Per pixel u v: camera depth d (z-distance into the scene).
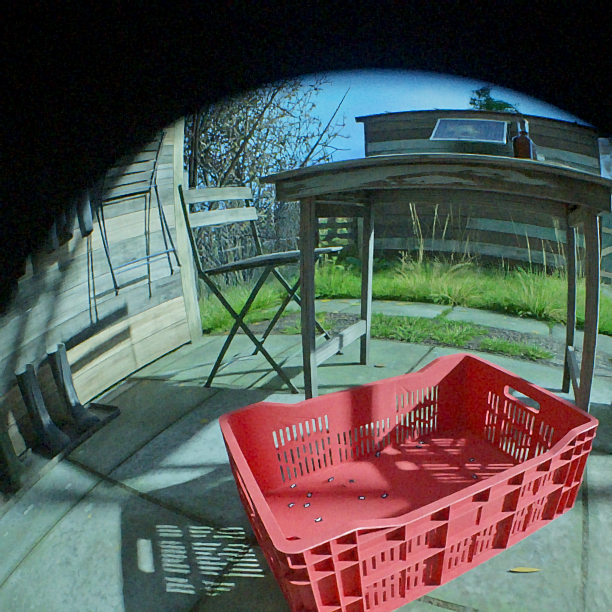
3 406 0.908
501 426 0.879
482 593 0.614
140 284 1.417
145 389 1.425
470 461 0.881
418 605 0.603
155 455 0.987
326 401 0.775
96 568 0.652
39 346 1.007
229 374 1.431
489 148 2.386
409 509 0.763
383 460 0.895
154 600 0.602
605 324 1.968
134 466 0.950
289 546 0.424
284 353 1.579
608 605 0.563
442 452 0.914
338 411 0.803
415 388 0.871
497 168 0.508
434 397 0.914
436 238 3.279
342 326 1.885
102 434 1.134
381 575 0.528
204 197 0.918
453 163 0.531
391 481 0.833
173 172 1.217
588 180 0.440
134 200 1.114
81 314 1.165
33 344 0.971
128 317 1.434
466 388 0.941
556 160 2.202
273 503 0.789
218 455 0.965
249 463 0.759
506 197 0.900
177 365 1.625
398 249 3.501
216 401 1.235
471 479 0.831
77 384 1.280
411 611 0.594
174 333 1.758
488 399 0.886
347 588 0.519
